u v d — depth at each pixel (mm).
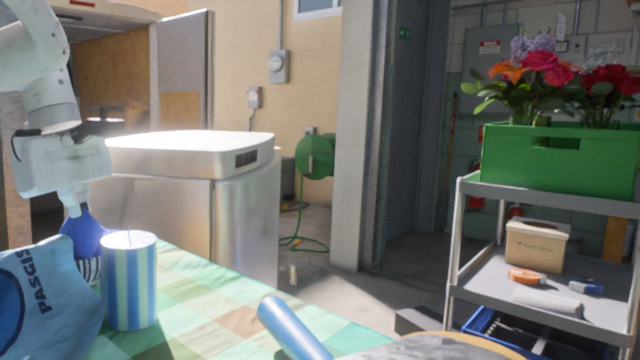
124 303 484
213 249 1340
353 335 482
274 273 1782
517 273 1476
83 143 669
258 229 1478
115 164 1431
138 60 3971
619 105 1471
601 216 2863
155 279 506
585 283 1394
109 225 1457
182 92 3240
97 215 1470
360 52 2617
